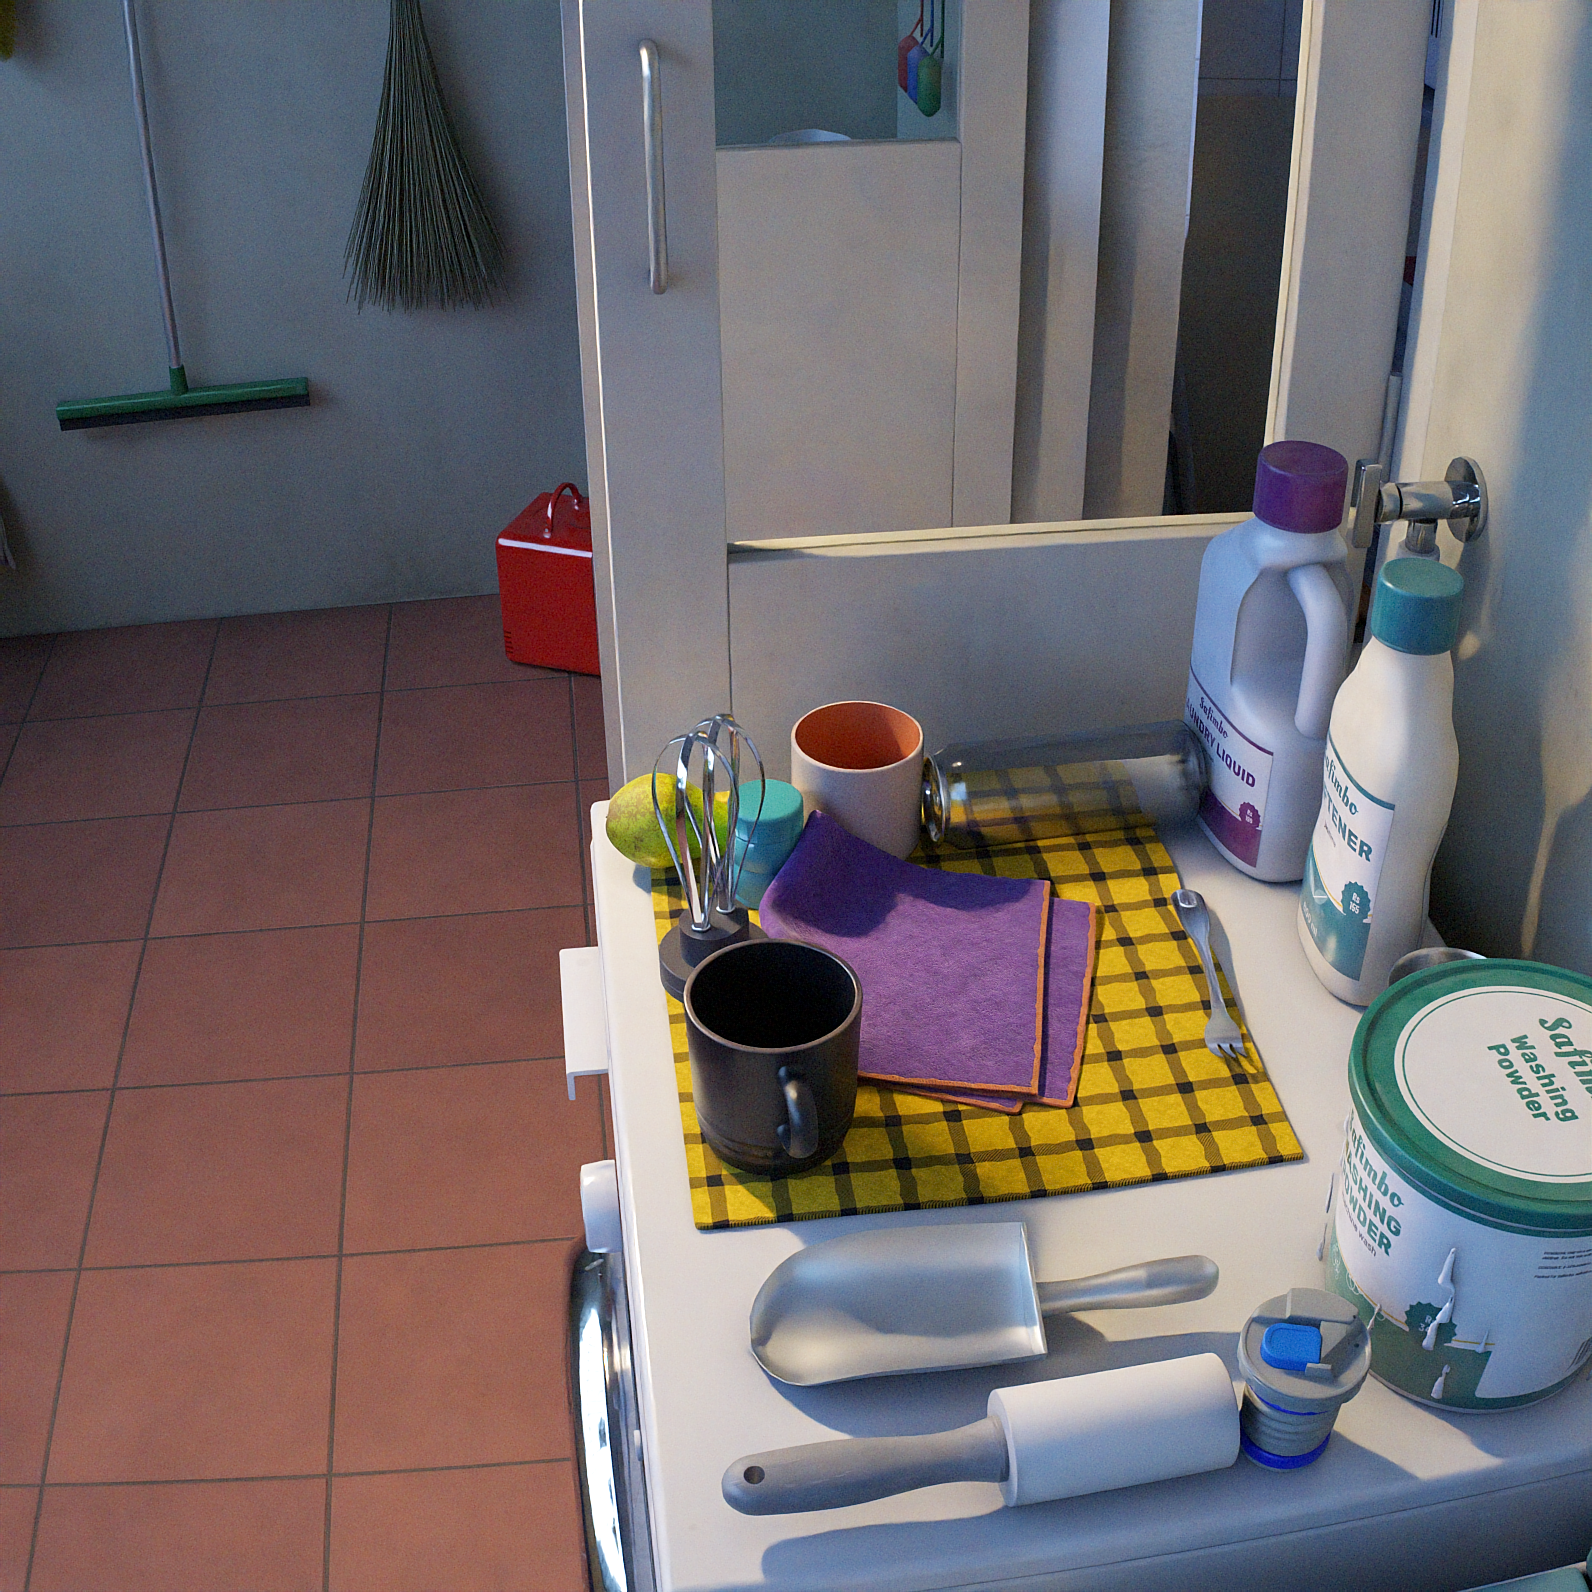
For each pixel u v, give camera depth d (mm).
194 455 3077
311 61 2747
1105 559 1274
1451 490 1126
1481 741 1153
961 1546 776
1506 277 1053
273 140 2807
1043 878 1167
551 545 2930
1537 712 1074
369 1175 2137
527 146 2869
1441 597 946
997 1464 775
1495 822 1141
